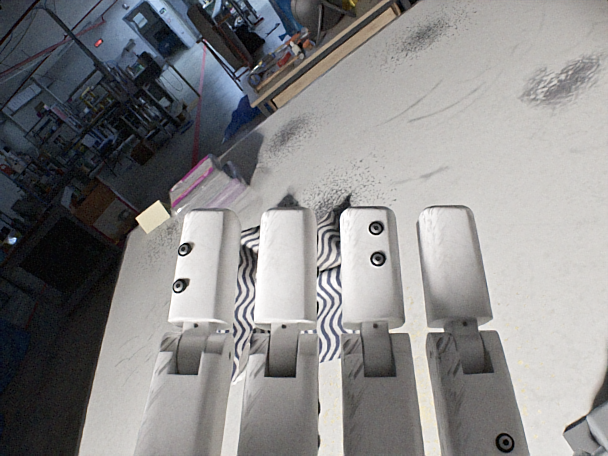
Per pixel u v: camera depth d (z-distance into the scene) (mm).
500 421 68
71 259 3900
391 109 670
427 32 779
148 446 67
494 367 75
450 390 73
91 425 609
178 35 12626
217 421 74
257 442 68
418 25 827
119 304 839
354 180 603
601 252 315
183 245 92
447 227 91
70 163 8026
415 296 406
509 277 355
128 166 6485
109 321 816
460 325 83
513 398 71
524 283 343
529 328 315
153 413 71
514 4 650
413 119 612
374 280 86
